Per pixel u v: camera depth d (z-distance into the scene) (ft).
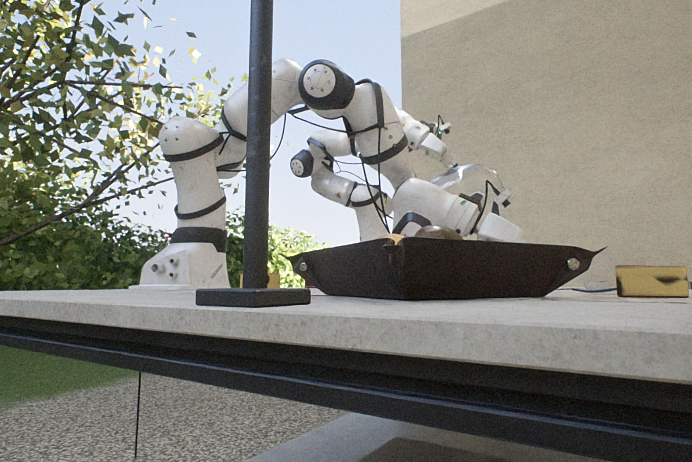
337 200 5.876
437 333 0.667
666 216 7.569
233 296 0.962
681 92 7.627
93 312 1.207
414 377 0.714
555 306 1.000
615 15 8.329
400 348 0.697
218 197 3.344
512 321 0.614
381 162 3.237
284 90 3.244
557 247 1.480
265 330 0.857
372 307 0.953
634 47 8.098
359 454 4.299
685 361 0.503
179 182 3.273
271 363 0.915
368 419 5.401
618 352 0.539
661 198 7.635
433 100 10.314
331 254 1.597
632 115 8.006
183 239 3.221
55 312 1.325
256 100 1.091
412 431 4.966
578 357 0.562
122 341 1.182
